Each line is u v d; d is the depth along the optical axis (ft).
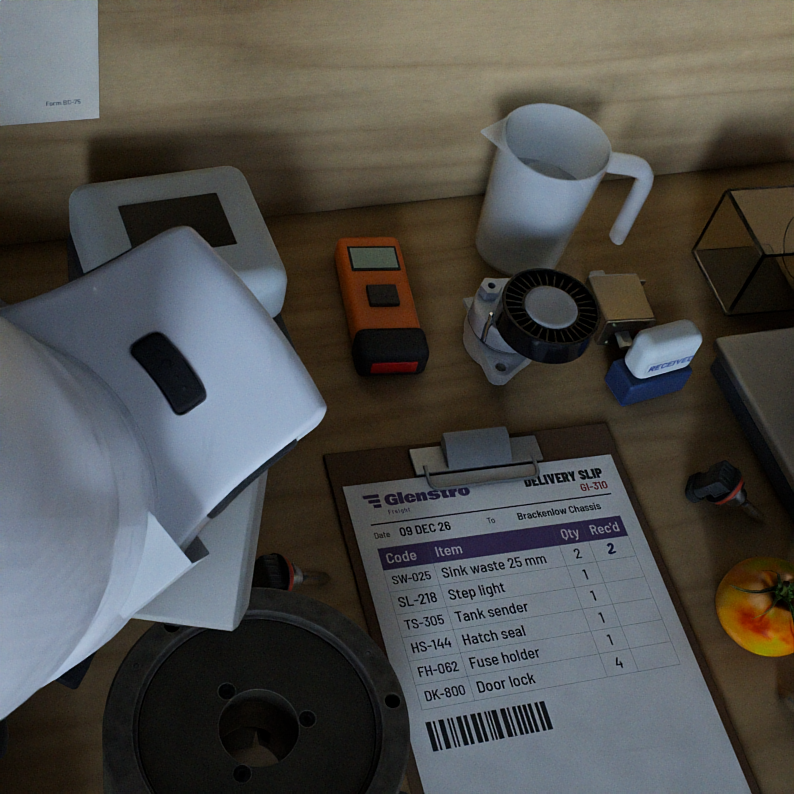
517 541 2.811
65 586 0.646
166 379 0.981
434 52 3.002
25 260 3.064
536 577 2.763
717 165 3.741
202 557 1.066
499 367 3.047
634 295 3.235
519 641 2.660
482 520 2.828
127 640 2.519
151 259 1.011
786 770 2.609
